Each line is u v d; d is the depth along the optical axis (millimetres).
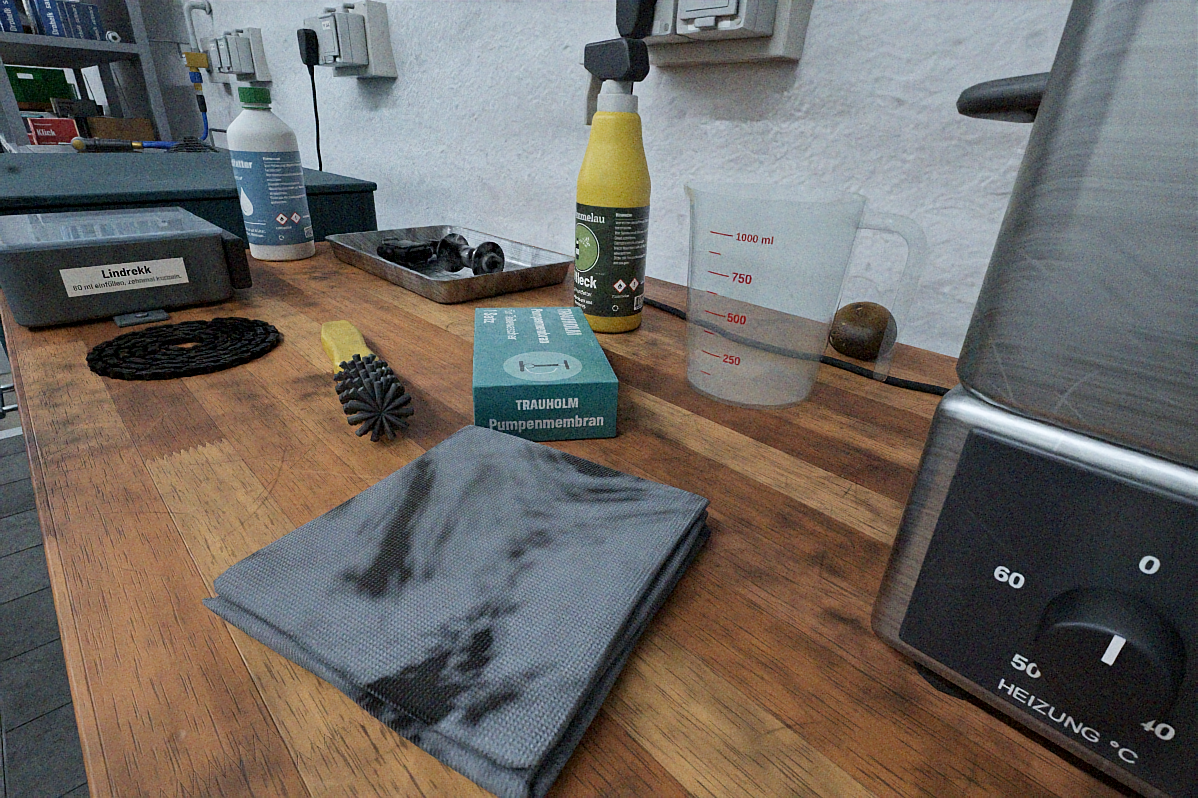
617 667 208
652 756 189
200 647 221
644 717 202
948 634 194
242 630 215
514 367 374
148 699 201
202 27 1946
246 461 337
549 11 839
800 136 631
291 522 289
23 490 1671
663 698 209
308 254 798
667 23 607
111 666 212
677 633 235
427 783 179
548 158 917
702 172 735
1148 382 143
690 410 420
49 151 1515
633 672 218
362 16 1123
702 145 724
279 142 727
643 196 519
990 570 179
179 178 941
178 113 2455
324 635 202
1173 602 149
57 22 1872
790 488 334
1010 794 183
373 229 1029
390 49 1164
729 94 675
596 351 406
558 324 456
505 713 177
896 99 551
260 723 194
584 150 869
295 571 228
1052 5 455
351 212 992
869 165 592
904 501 326
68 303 514
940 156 541
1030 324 157
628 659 223
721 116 691
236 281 604
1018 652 180
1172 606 150
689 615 244
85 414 380
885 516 313
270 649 221
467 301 645
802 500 323
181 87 2322
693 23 586
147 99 2763
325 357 483
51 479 314
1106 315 145
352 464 339
